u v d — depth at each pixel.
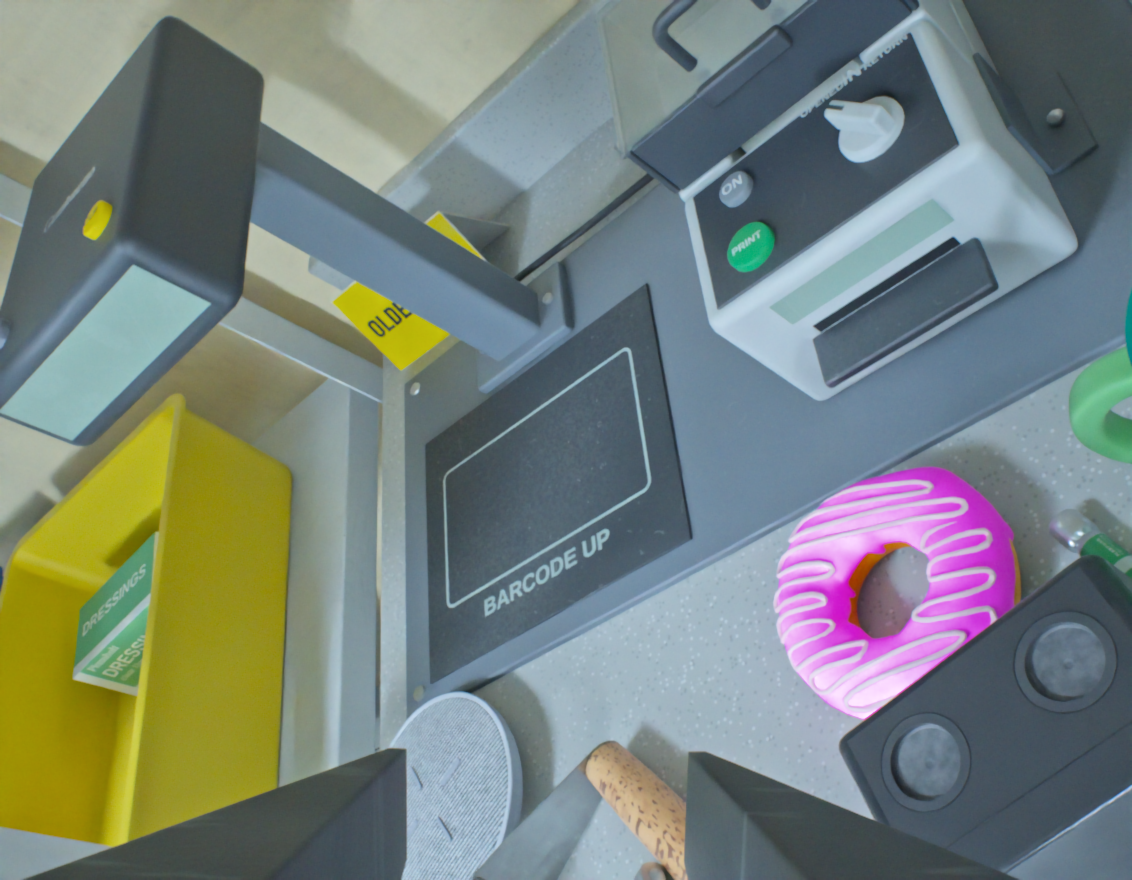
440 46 0.758
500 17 0.744
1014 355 0.487
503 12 0.741
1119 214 0.477
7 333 0.519
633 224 0.716
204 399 1.021
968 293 0.460
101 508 0.967
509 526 0.689
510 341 0.737
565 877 0.566
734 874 0.084
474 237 0.829
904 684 0.438
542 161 0.816
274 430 0.986
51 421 0.530
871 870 0.069
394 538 0.789
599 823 0.563
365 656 0.798
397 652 0.737
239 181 0.514
